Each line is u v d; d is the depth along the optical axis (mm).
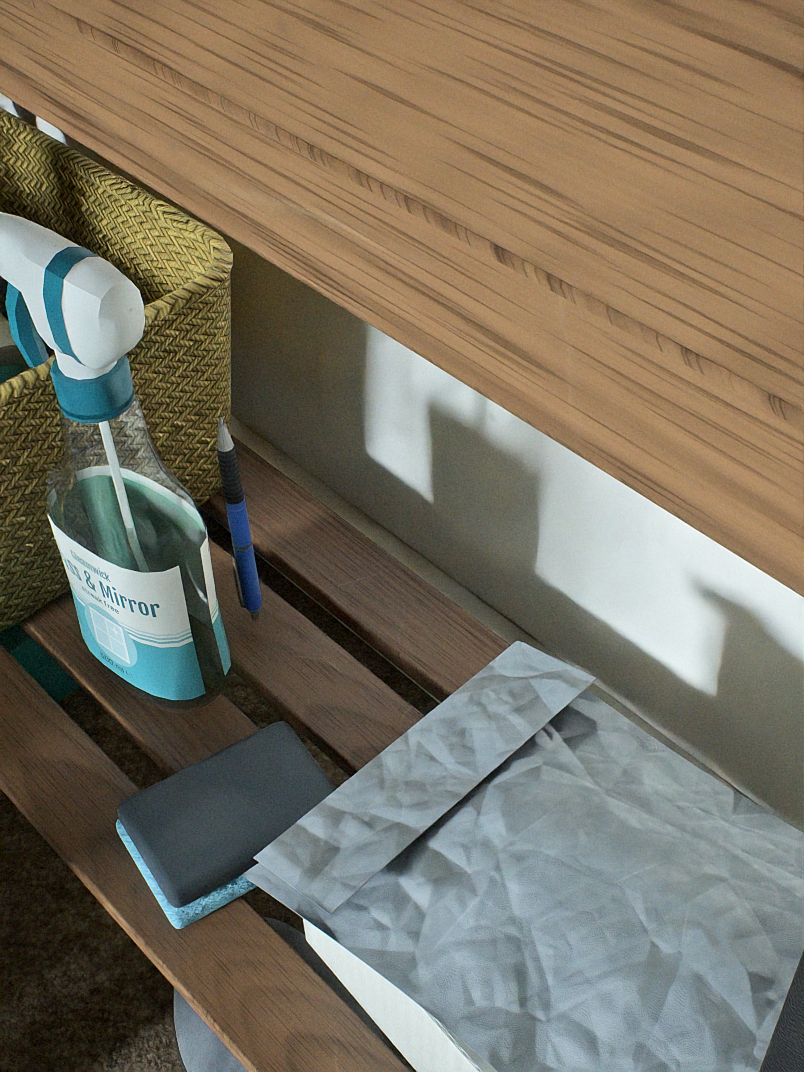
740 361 99
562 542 744
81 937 810
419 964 504
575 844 521
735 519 111
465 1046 496
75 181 801
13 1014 777
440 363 131
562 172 103
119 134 157
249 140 137
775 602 637
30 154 825
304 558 772
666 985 477
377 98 115
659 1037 467
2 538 692
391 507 868
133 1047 761
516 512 763
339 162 128
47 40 158
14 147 836
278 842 540
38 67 164
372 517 894
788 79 84
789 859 529
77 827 650
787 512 106
